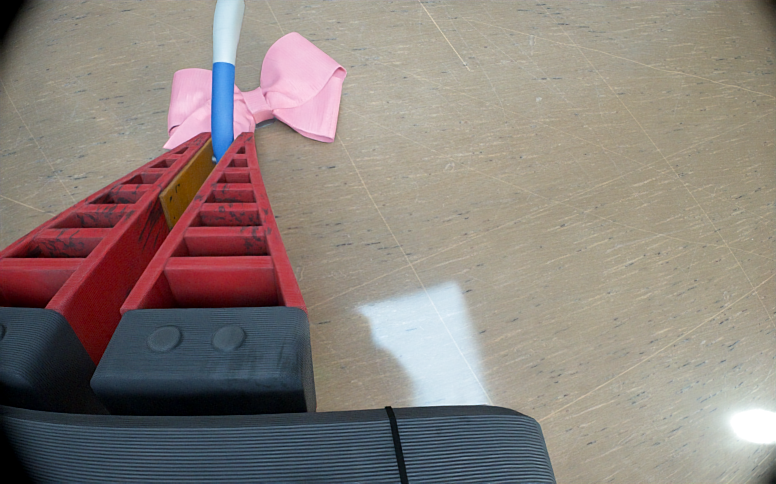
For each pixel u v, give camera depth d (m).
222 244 0.074
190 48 0.188
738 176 0.232
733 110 0.241
